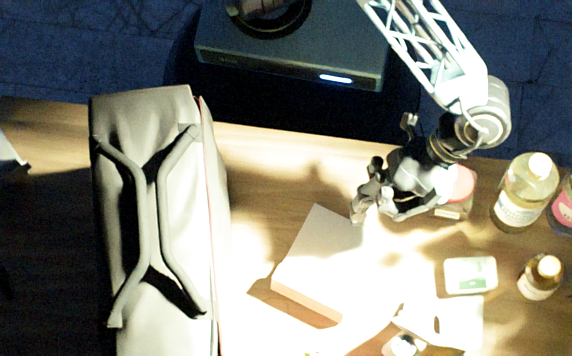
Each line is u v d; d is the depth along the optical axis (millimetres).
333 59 1980
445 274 1834
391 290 1856
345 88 2494
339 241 1870
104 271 1558
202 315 1510
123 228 1560
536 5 2846
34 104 1992
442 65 1529
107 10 2920
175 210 1564
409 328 1720
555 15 2835
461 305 1839
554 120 2756
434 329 1833
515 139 2749
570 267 1848
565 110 2762
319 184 1916
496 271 1854
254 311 1861
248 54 1994
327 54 1983
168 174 1556
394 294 1854
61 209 1933
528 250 1861
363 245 1867
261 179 1926
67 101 2854
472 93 1551
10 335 1876
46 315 1882
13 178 1921
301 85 2501
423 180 1669
